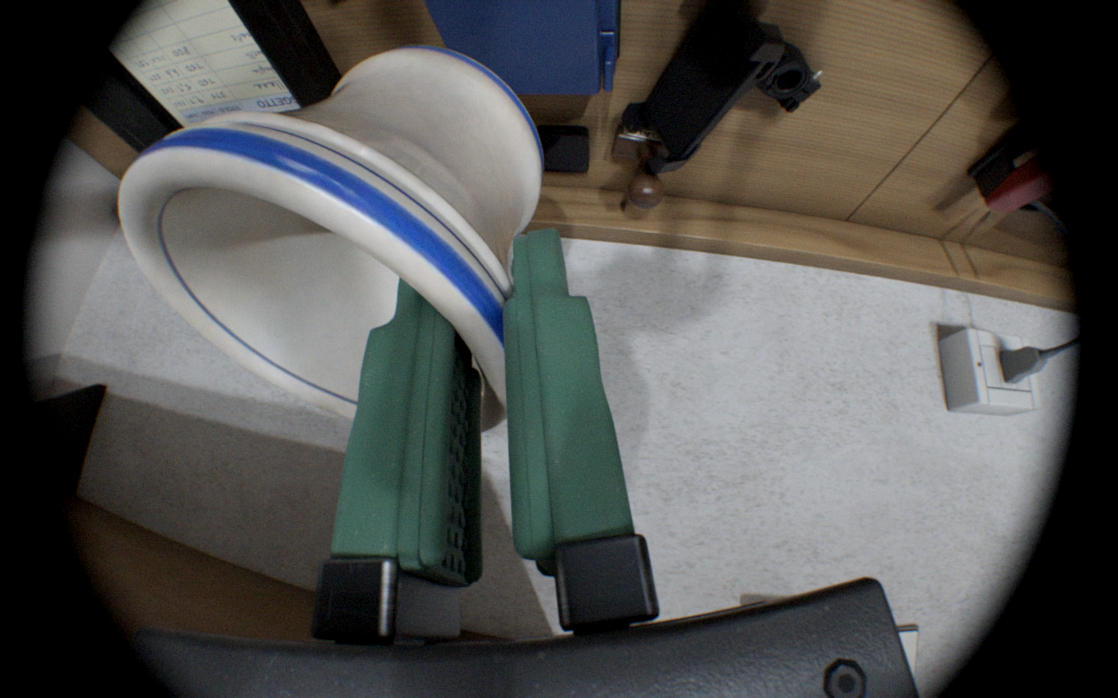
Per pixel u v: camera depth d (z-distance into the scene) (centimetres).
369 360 7.6
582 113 34.7
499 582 34.4
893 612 30.9
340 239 15.5
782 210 42.3
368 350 7.8
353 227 6.6
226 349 12.9
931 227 39.1
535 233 9.3
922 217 38.0
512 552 35.3
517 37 21.7
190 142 6.0
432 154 9.3
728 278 43.1
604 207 43.3
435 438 6.6
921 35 21.5
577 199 43.8
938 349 39.1
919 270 39.3
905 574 32.0
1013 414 34.7
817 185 37.7
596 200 43.6
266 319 13.7
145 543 32.1
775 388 38.9
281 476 38.3
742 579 33.3
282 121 6.9
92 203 46.8
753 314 41.6
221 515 37.0
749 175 38.4
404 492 6.0
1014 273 38.5
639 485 36.7
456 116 11.3
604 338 41.6
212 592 27.2
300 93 28.2
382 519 5.7
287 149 6.2
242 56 29.7
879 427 36.9
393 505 5.8
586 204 43.5
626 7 25.1
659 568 34.2
